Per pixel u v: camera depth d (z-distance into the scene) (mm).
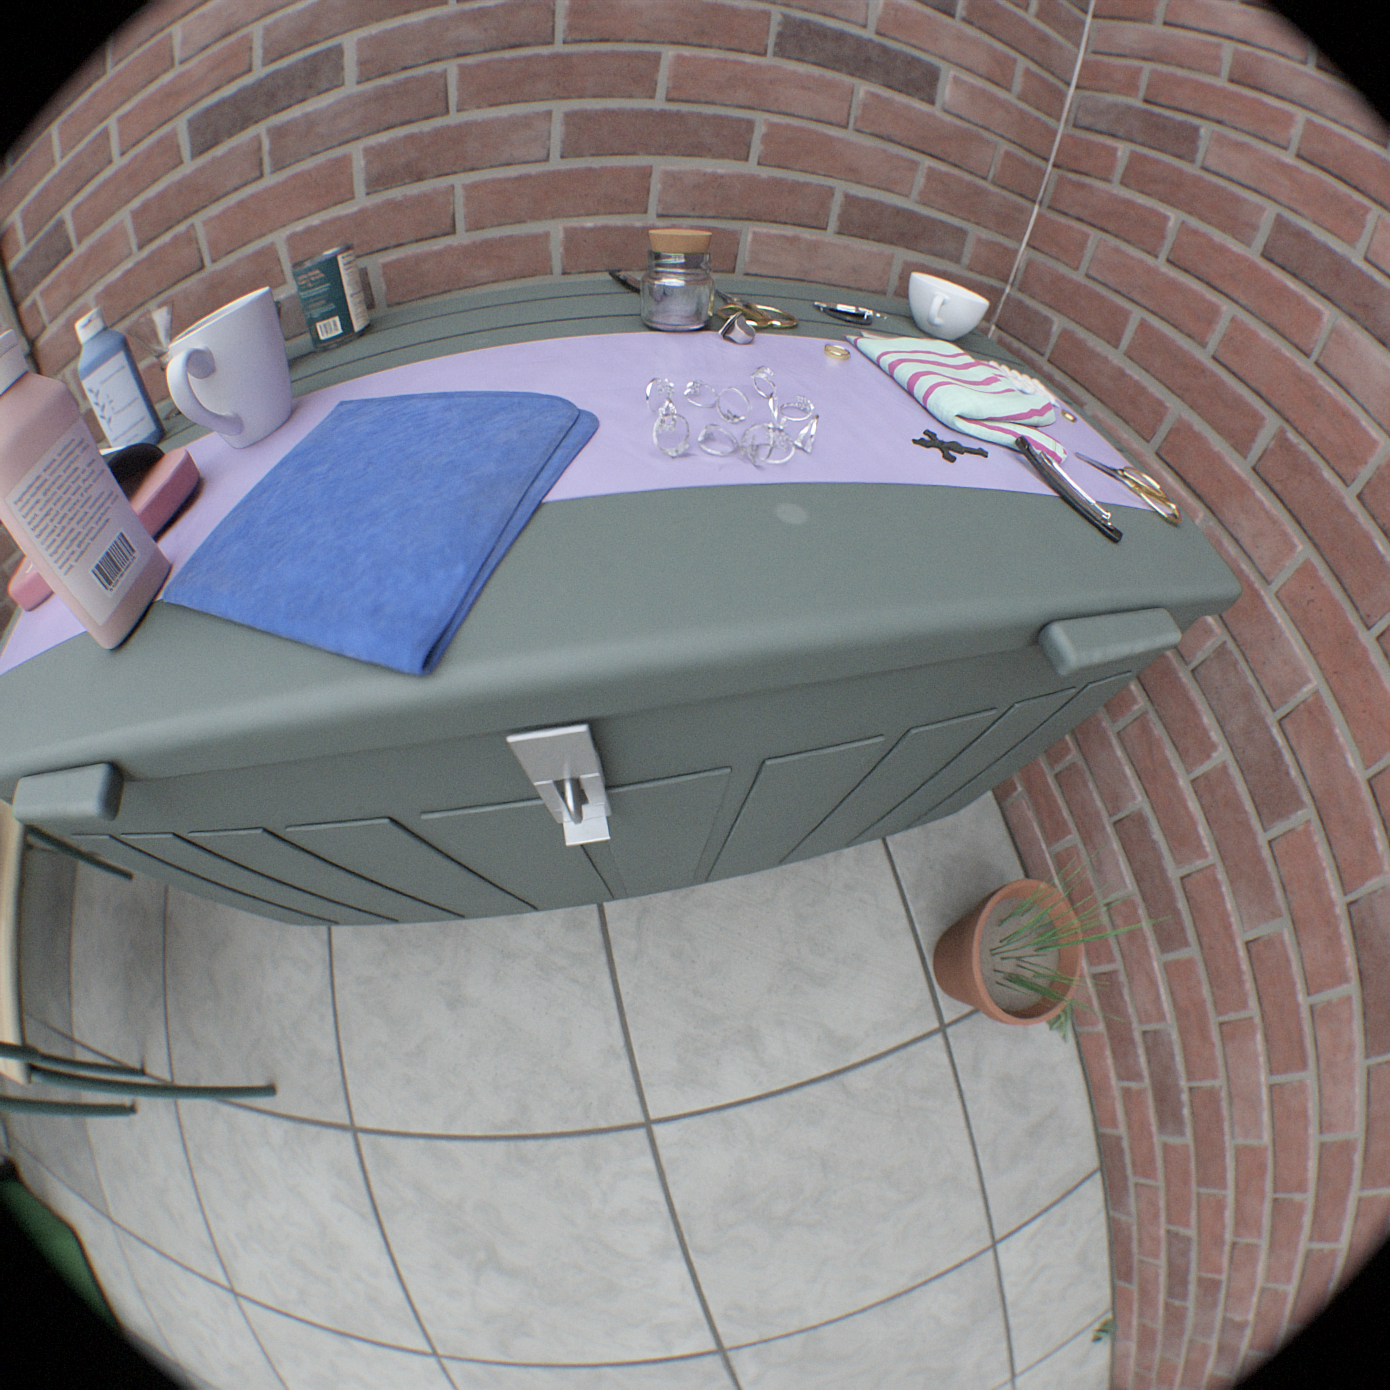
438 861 325
